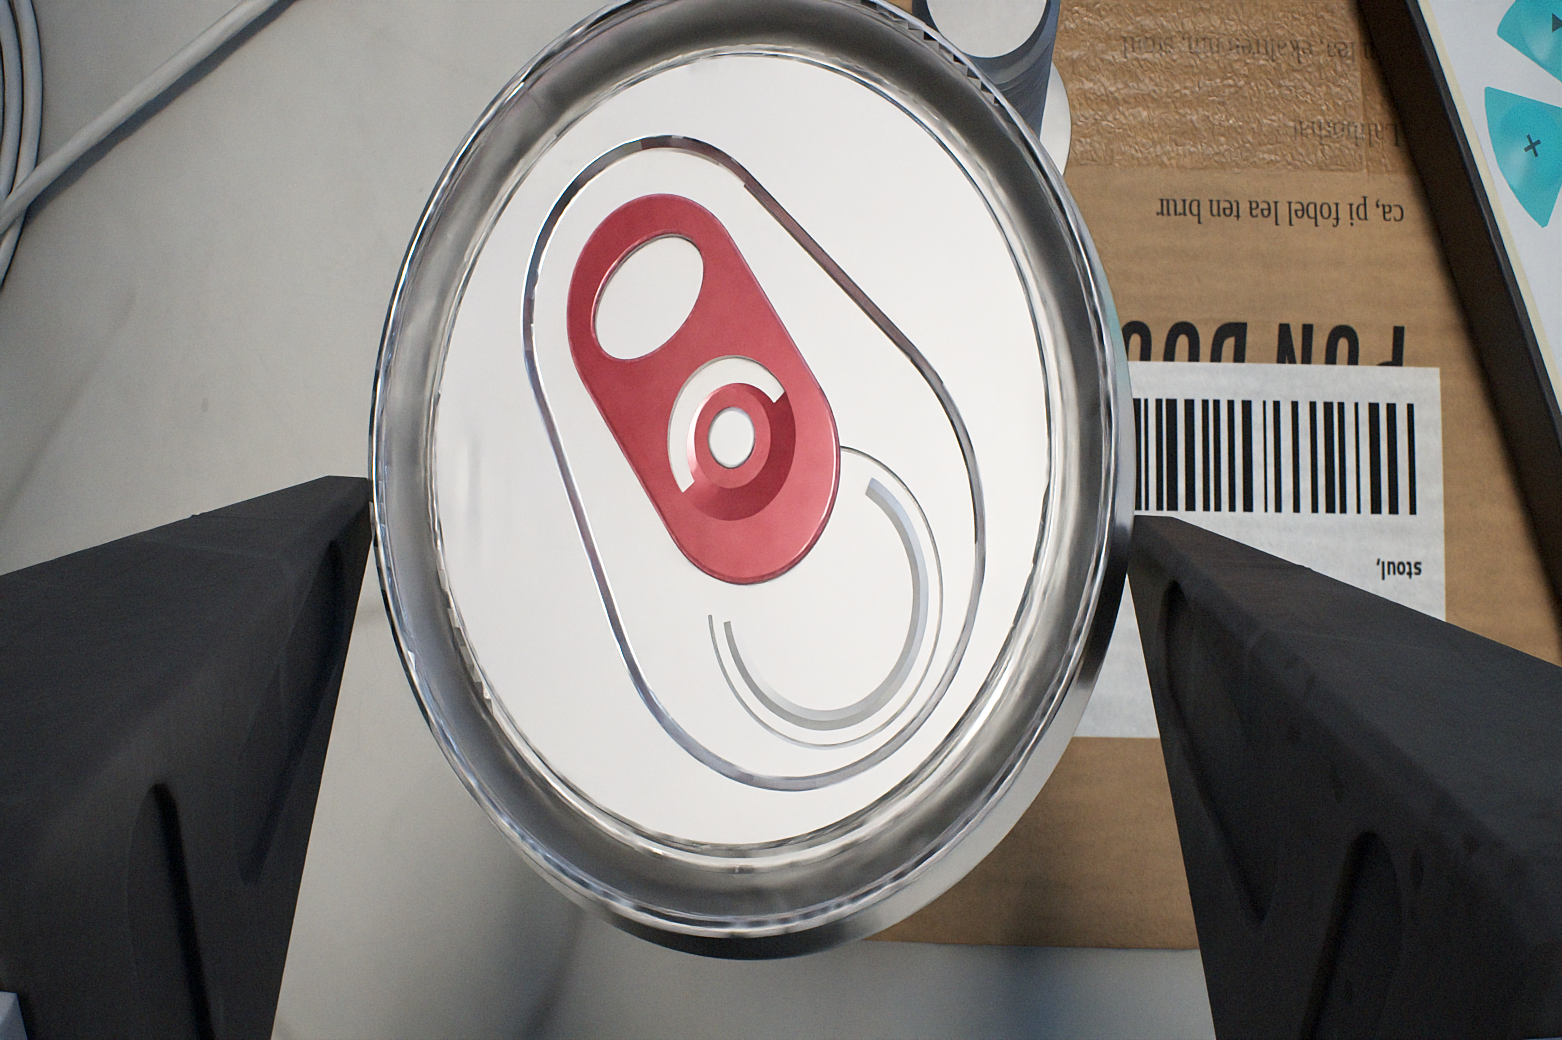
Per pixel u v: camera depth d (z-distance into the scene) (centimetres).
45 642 6.8
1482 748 6.5
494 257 10.0
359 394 25.9
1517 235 20.9
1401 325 23.0
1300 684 7.6
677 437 9.7
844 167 9.7
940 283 9.5
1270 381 23.3
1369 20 23.1
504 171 10.2
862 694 9.4
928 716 9.3
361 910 25.1
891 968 23.8
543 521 9.8
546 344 9.9
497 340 9.9
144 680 6.5
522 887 24.7
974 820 9.1
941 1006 23.6
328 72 26.6
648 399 9.7
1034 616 9.5
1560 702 7.2
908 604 9.4
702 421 9.7
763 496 9.5
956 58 9.5
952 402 9.4
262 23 26.9
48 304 27.1
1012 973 23.5
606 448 9.8
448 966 24.8
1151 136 23.9
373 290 26.1
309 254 26.3
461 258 10.2
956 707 9.3
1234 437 23.3
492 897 24.8
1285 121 23.6
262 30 26.9
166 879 6.7
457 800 25.0
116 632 7.1
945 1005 23.6
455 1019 24.7
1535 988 5.1
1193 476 23.3
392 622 9.7
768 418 9.6
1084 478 9.4
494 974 24.7
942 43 9.5
